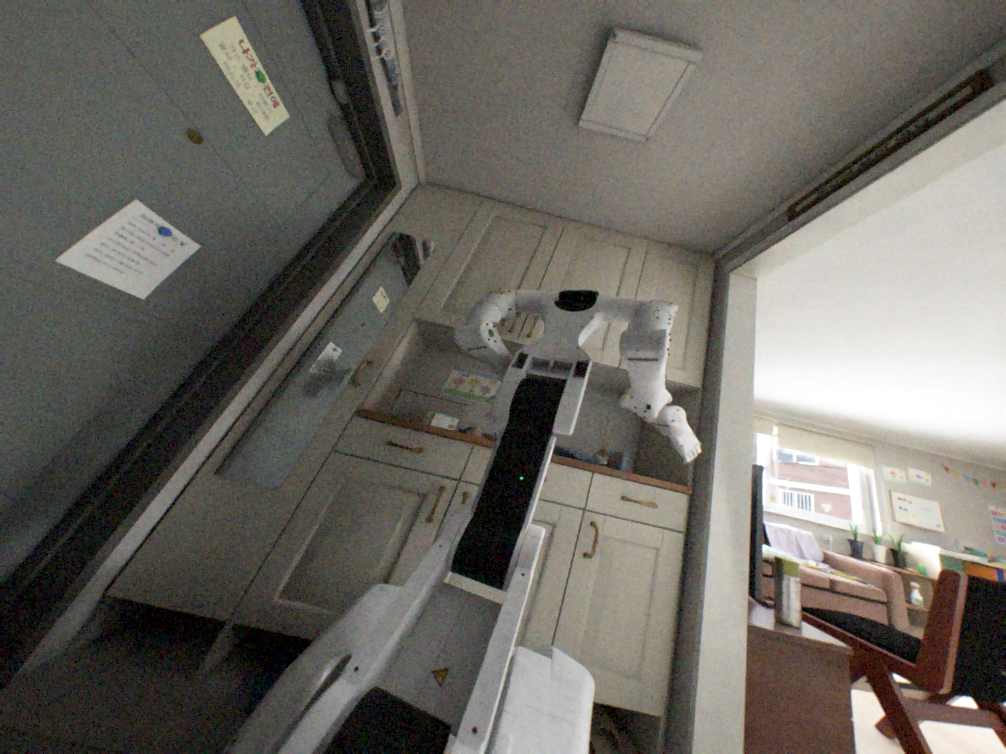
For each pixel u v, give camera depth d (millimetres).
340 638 542
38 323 532
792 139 943
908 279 1343
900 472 3427
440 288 1192
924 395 2328
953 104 724
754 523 1070
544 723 467
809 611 1166
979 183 942
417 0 832
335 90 887
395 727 333
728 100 887
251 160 760
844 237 1219
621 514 948
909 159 783
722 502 929
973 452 3310
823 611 1165
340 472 903
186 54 571
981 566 2939
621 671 804
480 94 1020
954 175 937
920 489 3377
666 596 876
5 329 500
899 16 677
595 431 1415
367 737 320
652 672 805
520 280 1262
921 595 2803
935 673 856
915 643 1019
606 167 1164
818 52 756
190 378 831
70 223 520
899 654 942
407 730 333
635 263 1362
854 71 773
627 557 904
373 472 913
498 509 638
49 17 424
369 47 834
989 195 967
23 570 644
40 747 536
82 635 723
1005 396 2081
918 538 3160
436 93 1049
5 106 420
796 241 1088
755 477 1136
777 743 793
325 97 885
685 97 903
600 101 930
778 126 919
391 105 1014
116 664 712
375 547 842
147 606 871
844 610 2146
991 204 990
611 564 892
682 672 802
